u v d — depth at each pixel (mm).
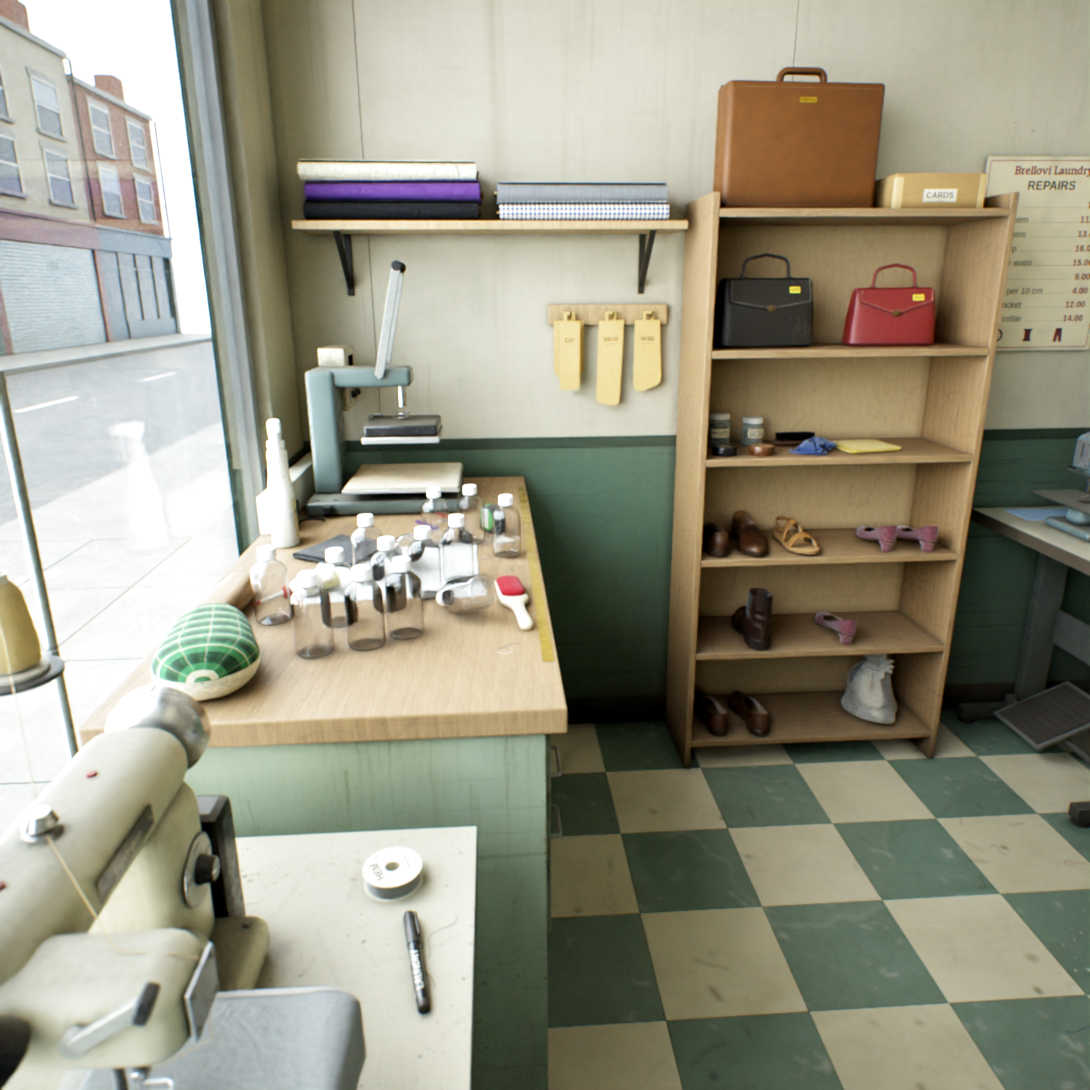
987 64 2315
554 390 2501
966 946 1870
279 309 2251
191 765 848
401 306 2398
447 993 835
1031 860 2151
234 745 1103
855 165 2167
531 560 1741
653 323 2431
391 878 967
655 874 2106
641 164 2329
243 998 687
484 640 1343
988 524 2594
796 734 2577
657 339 2446
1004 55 2311
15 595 817
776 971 1804
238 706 1133
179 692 838
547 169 2316
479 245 2363
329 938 907
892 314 2299
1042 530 2433
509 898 1219
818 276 2442
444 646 1321
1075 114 2371
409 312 2404
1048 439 2657
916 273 2459
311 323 2395
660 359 2495
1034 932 1910
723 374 2509
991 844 2214
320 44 2188
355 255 2348
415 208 2151
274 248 2215
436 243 2354
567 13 2206
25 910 555
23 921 547
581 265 2399
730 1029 1663
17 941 534
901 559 2407
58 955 534
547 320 2438
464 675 1220
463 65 2225
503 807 1172
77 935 555
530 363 2472
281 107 2225
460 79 2235
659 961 1832
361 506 2092
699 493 2305
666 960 1835
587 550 2660
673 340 2481
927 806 2378
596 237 2379
